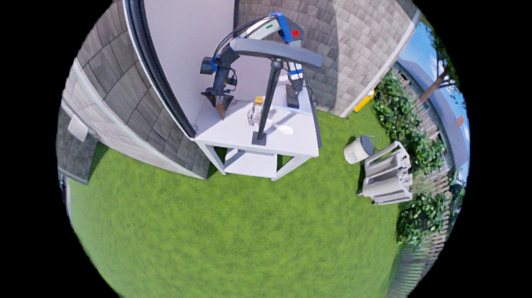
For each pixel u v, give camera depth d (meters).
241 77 0.674
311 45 0.960
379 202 1.121
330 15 0.558
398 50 0.442
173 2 0.081
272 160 1.144
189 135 0.440
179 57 0.250
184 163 0.702
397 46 0.408
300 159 0.603
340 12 0.478
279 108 0.588
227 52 0.313
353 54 0.877
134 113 0.246
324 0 0.418
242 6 0.607
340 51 0.913
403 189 0.605
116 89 0.133
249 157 1.123
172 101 0.264
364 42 0.667
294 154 0.521
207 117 0.514
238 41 0.155
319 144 0.544
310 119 0.600
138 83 0.223
